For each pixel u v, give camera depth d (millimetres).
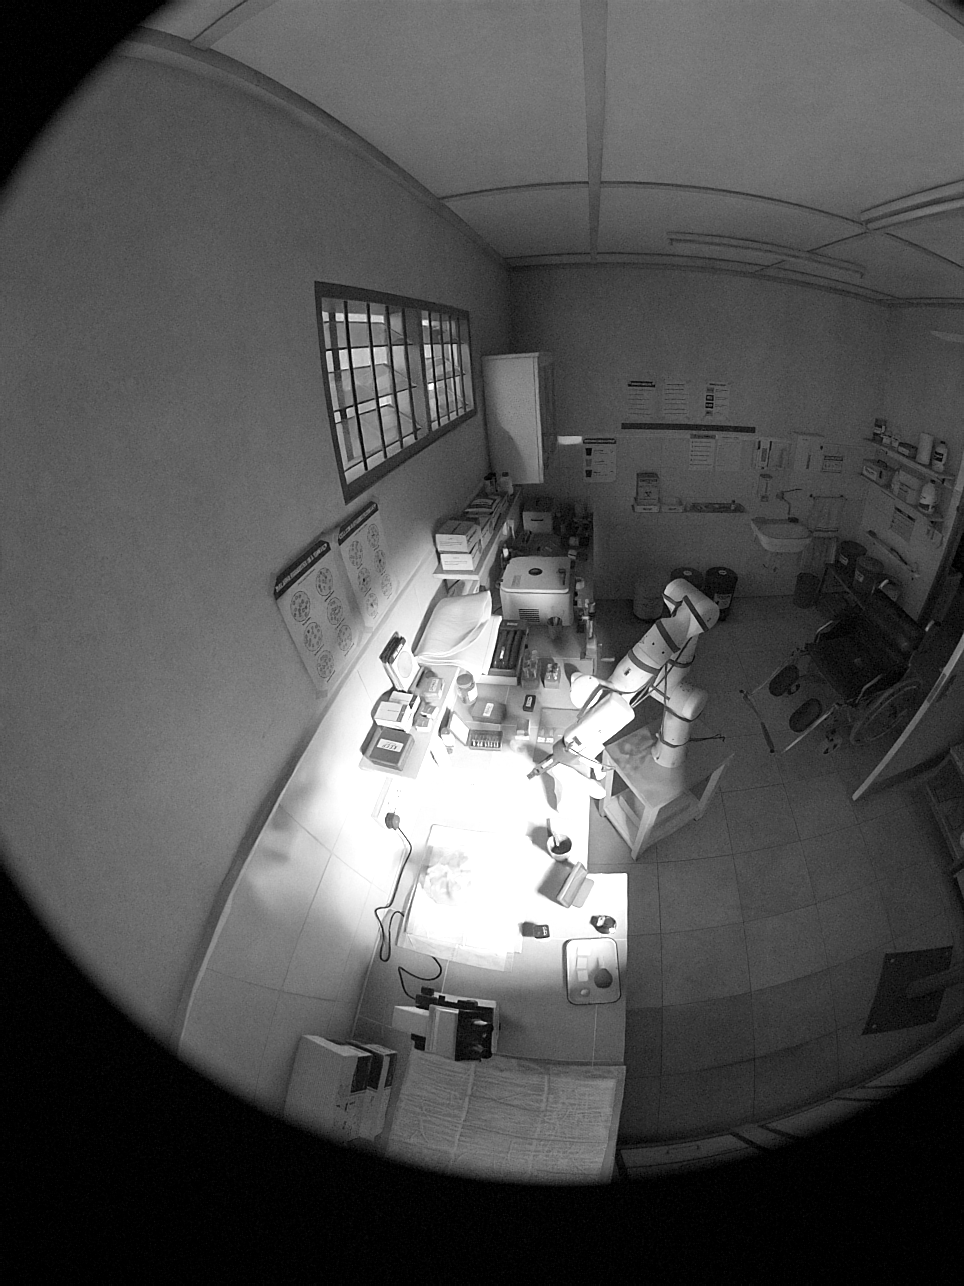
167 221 253
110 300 212
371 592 985
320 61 267
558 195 1229
